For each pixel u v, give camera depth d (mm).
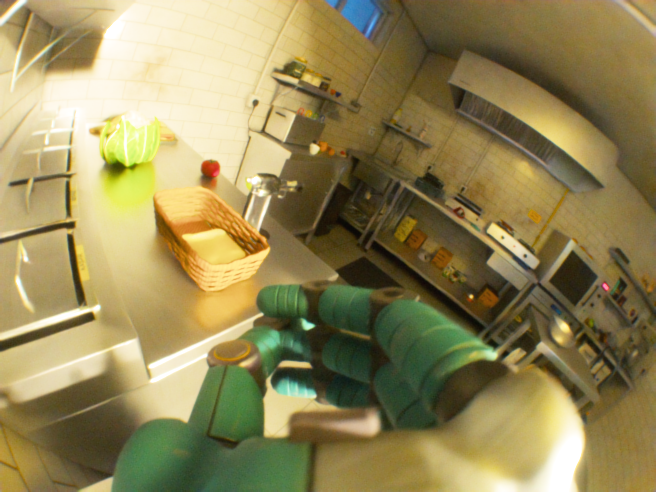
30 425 83
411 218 2837
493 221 2358
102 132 471
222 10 864
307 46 1422
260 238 462
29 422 83
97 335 176
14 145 242
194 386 375
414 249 2891
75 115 539
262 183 489
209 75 1117
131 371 217
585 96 1078
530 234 2297
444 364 71
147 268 363
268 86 1463
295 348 170
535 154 2011
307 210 2100
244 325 380
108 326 191
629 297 1473
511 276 1961
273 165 1547
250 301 417
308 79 1467
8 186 196
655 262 1159
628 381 1033
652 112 425
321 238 2678
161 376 276
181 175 672
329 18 1339
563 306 1798
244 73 1268
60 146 362
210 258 414
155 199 406
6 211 166
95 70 615
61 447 134
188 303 353
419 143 2861
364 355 146
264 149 1567
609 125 1066
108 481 76
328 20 1348
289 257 573
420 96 2697
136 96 881
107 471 272
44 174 271
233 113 1418
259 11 1004
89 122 754
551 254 1871
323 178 1974
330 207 2479
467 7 1148
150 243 410
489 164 2435
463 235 2783
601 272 1393
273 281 485
